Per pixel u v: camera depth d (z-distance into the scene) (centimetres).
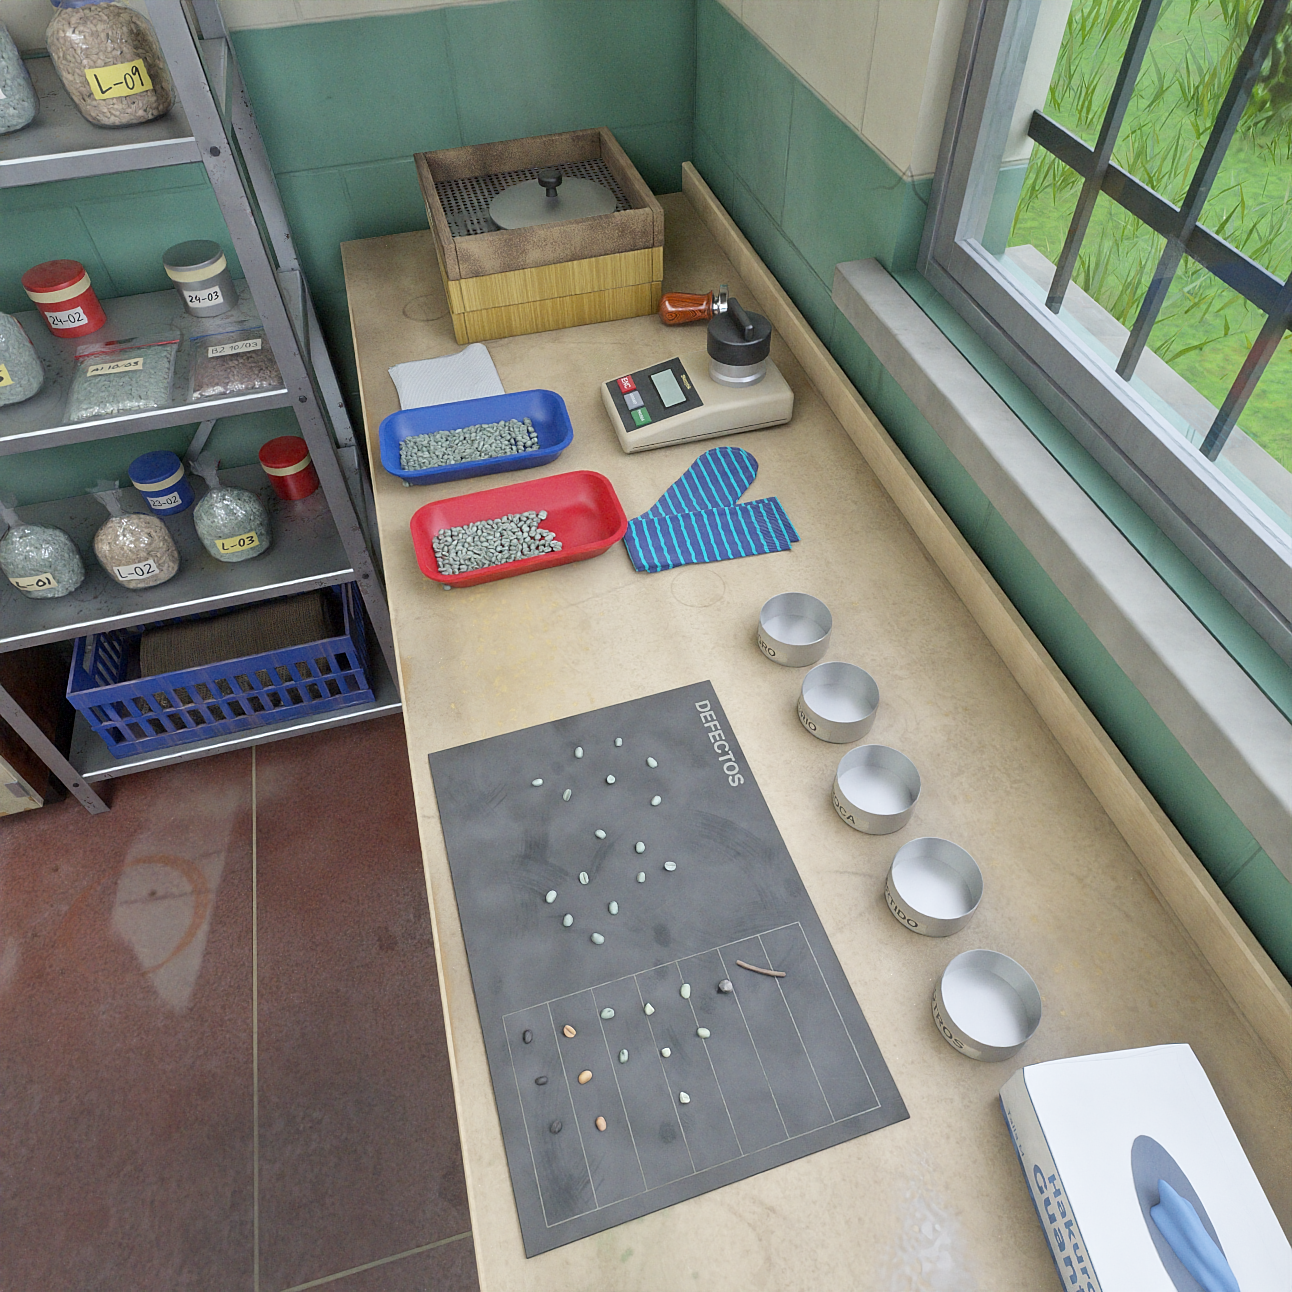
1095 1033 71.1
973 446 87.3
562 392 126.2
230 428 177.8
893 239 103.2
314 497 174.9
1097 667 84.7
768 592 101.5
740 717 90.8
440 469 110.6
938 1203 64.1
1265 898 71.0
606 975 74.5
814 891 79.0
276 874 180.3
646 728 89.8
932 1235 62.8
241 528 158.3
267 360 136.9
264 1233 141.8
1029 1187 64.0
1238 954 70.6
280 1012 163.2
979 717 90.2
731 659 95.5
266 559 164.4
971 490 98.9
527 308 132.7
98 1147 150.0
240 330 145.1
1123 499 80.0
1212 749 65.9
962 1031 68.0
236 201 114.9
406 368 129.7
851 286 104.4
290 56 137.5
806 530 107.7
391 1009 163.1
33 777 181.7
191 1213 143.7
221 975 167.7
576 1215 63.8
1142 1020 71.6
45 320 143.6
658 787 85.6
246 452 182.4
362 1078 155.9
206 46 129.3
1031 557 91.0
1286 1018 67.3
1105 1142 60.3
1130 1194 58.4
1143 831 78.4
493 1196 64.9
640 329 135.9
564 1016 72.5
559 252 127.5
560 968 74.9
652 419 115.5
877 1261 62.0
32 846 185.4
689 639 97.4
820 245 121.7
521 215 131.8
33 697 188.6
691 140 161.8
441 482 114.1
